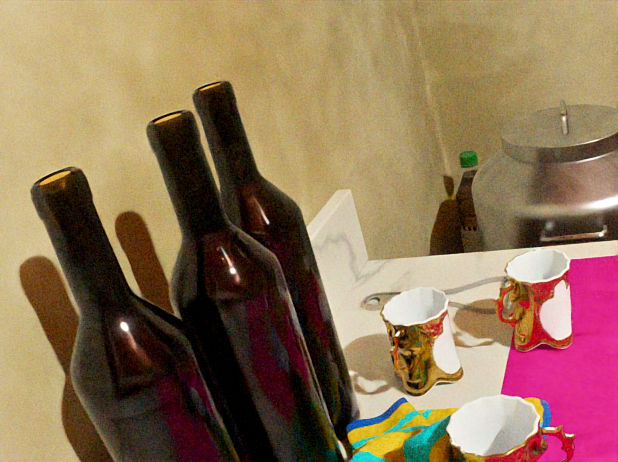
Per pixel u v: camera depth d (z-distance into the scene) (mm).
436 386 552
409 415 501
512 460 358
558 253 548
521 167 912
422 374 538
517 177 908
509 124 1007
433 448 402
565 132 892
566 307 533
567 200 835
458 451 373
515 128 980
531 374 523
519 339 554
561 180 854
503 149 968
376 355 624
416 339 523
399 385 569
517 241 901
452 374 543
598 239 829
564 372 510
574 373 504
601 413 449
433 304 563
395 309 568
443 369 539
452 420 394
